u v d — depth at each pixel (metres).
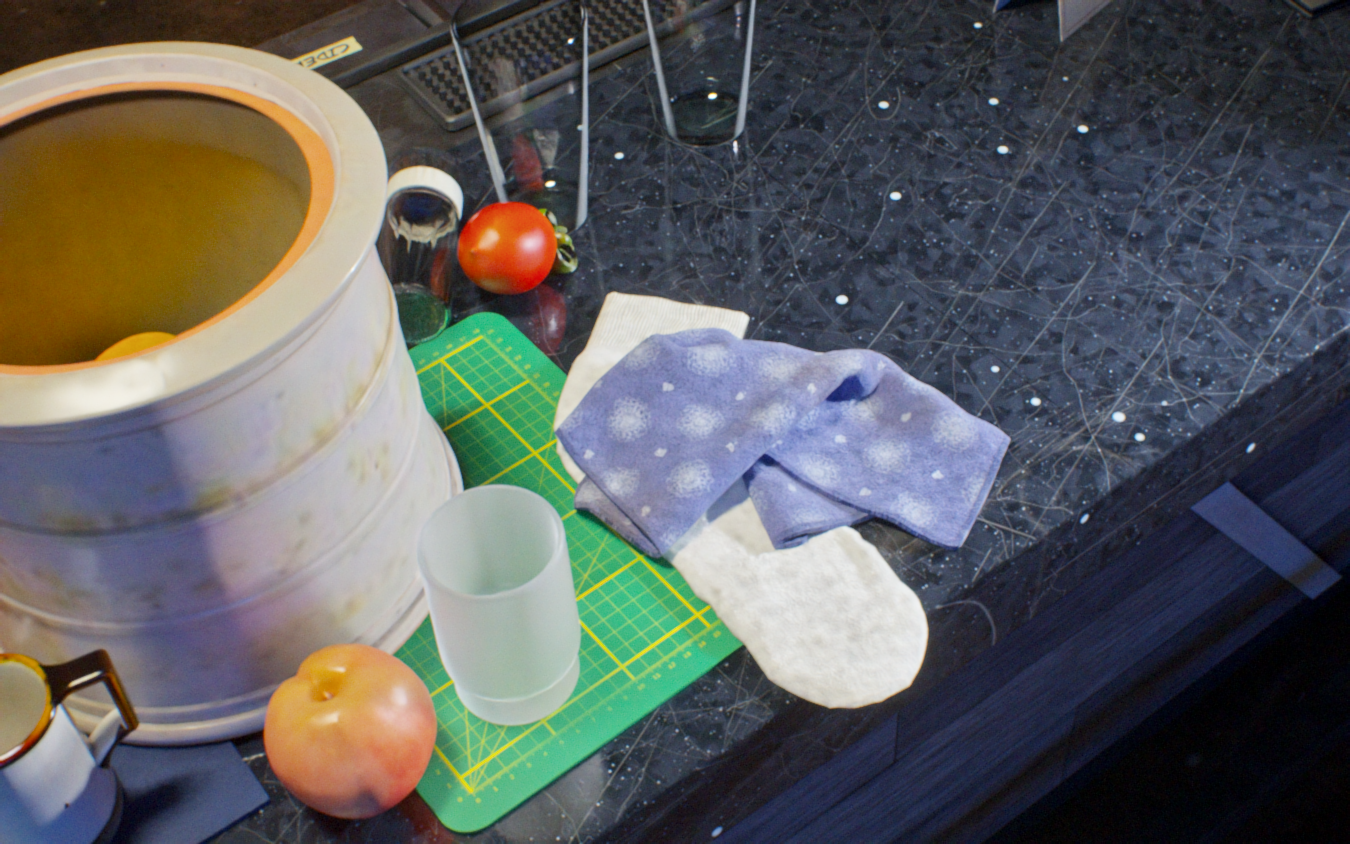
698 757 0.829
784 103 1.187
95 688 0.824
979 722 1.672
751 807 0.889
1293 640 2.143
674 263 1.077
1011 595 0.935
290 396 0.745
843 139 1.156
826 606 0.879
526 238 1.019
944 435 0.946
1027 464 0.949
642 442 0.938
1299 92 1.170
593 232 1.101
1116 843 1.962
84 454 0.711
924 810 1.720
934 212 1.100
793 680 0.850
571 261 1.074
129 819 0.815
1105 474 0.942
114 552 0.751
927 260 1.069
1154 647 1.859
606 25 1.279
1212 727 2.062
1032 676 1.687
